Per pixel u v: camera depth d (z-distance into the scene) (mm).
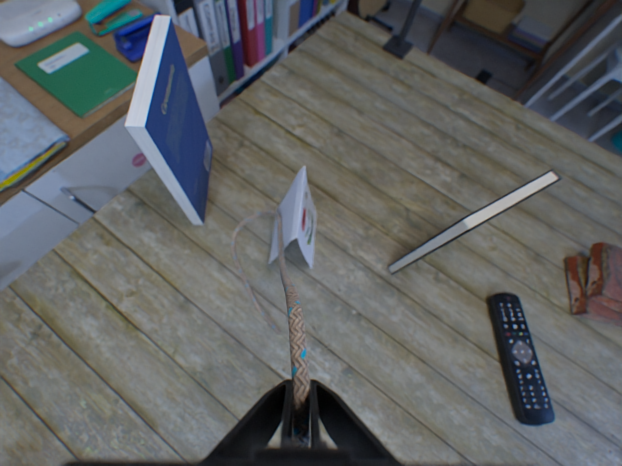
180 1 731
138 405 375
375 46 705
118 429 363
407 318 449
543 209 553
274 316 433
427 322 449
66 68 565
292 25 1202
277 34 1205
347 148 572
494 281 485
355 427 99
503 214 541
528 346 425
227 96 1095
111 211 478
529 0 1675
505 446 391
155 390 383
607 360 449
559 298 483
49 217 567
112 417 368
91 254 447
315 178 537
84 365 388
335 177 542
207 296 437
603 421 414
